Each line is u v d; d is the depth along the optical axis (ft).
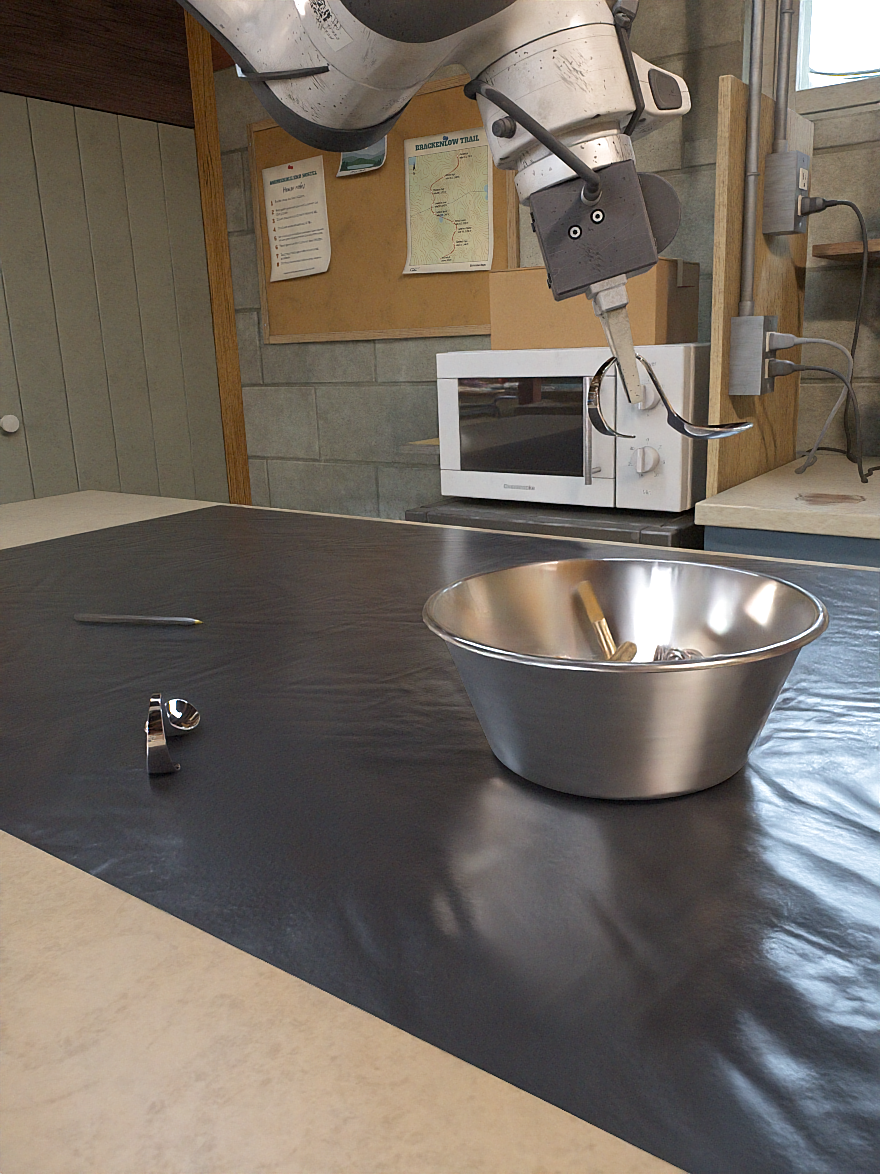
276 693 2.468
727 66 5.832
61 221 7.184
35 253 7.044
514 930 1.441
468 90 1.755
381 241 7.519
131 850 1.718
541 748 1.800
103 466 7.723
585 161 1.744
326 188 7.711
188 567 3.946
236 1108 1.128
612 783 1.779
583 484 5.168
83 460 7.567
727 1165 1.021
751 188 4.542
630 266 1.790
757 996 1.278
